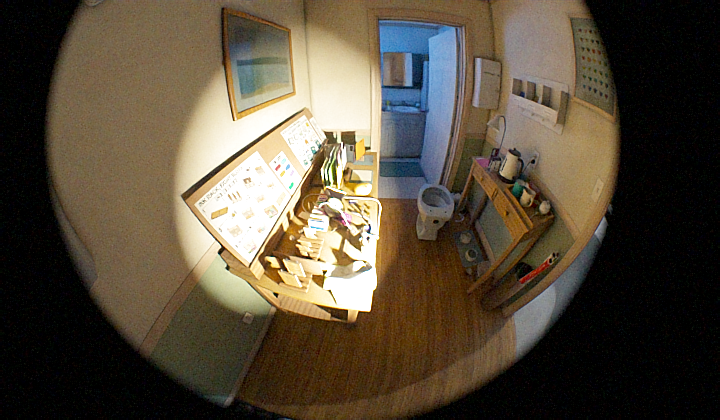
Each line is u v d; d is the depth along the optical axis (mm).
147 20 231
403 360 431
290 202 856
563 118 384
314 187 1168
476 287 728
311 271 574
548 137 552
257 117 906
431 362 334
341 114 1723
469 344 331
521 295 350
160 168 368
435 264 1160
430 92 2215
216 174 579
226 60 613
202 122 548
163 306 201
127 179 245
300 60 1425
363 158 1495
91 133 127
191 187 490
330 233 802
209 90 567
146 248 252
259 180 761
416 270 1157
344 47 1470
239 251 507
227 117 683
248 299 669
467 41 1157
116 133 214
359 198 1028
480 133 1451
